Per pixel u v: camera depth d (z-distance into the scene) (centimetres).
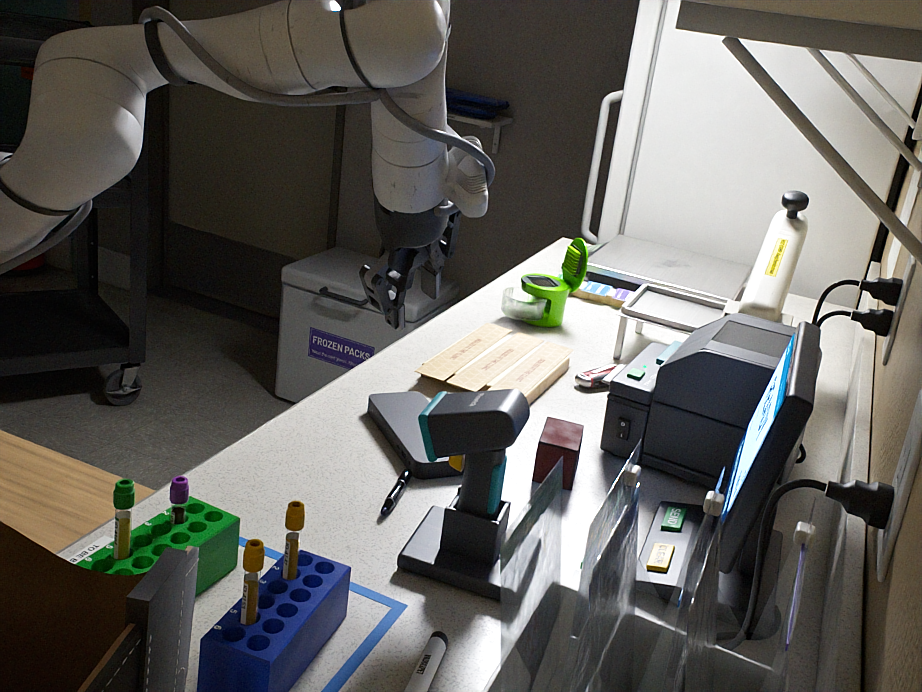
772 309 141.3
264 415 331.1
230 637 76.8
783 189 215.0
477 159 90.9
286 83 81.3
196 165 410.5
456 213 100.6
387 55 76.7
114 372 318.5
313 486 107.7
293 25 79.1
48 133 83.6
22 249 100.4
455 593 93.4
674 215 225.7
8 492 132.7
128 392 321.0
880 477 97.0
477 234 350.0
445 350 145.7
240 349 380.3
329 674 80.8
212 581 89.2
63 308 338.9
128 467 288.3
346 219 370.7
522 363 145.5
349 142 362.0
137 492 136.6
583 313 179.7
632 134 225.1
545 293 166.6
